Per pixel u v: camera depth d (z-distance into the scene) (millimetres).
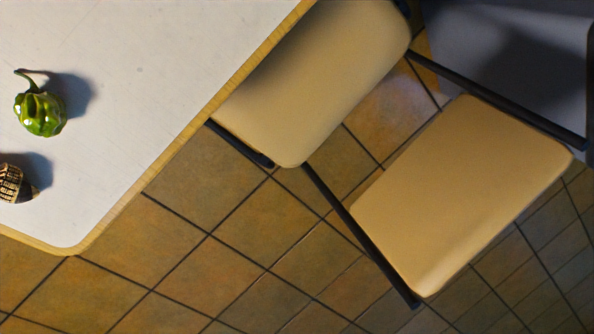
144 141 407
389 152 1476
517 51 933
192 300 1504
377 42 765
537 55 881
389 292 1881
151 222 1289
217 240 1412
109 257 1300
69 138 382
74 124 378
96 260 1290
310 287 1684
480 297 2170
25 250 1195
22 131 366
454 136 667
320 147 1365
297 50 723
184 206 1301
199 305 1527
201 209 1328
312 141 825
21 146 372
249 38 393
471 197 602
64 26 338
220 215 1364
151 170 425
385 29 758
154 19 358
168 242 1346
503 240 1985
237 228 1413
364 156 1447
